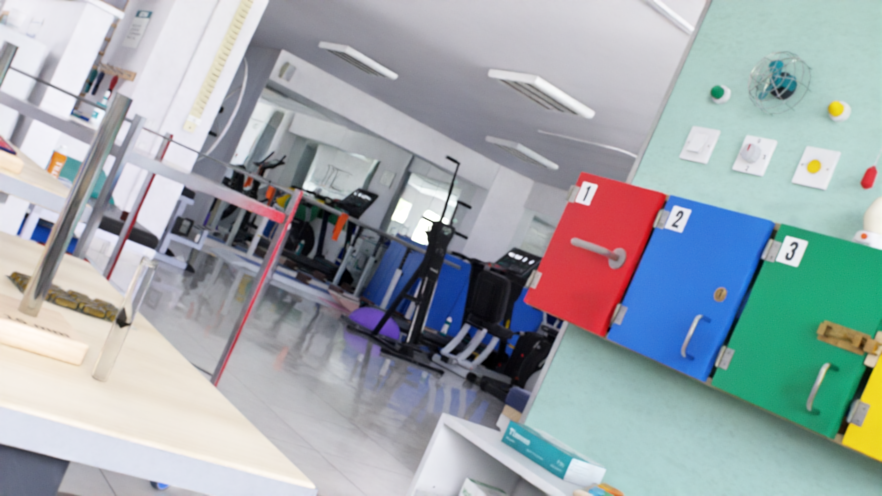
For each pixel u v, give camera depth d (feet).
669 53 18.217
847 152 6.845
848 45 7.140
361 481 13.394
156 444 2.152
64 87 13.247
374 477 13.944
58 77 13.175
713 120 7.880
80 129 7.441
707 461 6.847
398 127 42.613
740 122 7.664
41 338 2.403
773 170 7.272
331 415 16.947
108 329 3.075
